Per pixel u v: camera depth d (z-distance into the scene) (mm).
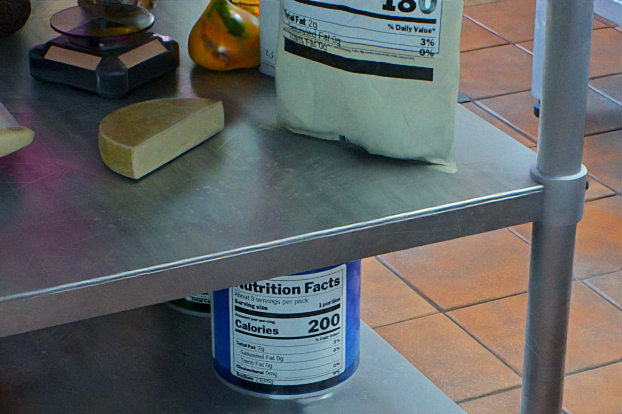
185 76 1768
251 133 1645
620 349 2259
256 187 1543
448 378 2190
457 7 1520
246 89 1740
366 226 1488
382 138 1582
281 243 1457
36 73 1741
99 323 1996
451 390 2165
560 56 1502
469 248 2499
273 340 1827
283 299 1803
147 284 1416
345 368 1878
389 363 1928
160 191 1533
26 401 1850
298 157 1599
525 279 2420
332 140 1633
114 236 1456
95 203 1510
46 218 1484
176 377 1896
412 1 1523
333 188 1543
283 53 1615
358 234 1488
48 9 1934
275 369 1843
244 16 1768
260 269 1458
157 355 1936
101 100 1710
